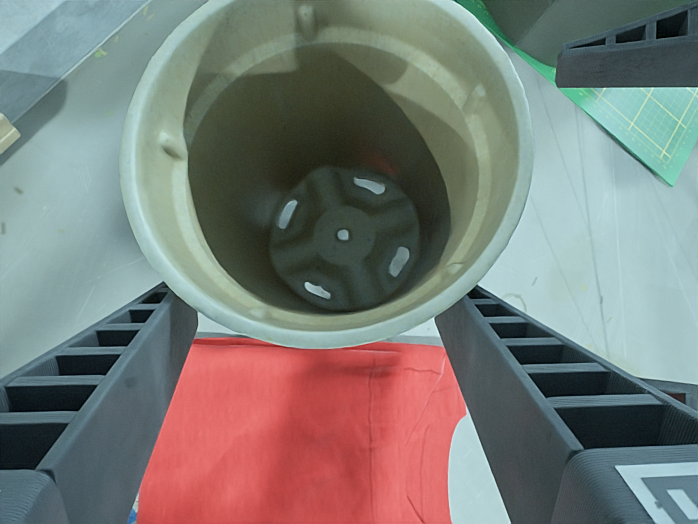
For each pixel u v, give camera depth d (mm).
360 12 130
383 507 413
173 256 111
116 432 77
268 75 143
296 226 195
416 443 435
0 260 384
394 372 429
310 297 187
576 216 524
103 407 72
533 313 490
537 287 497
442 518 428
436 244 160
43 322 383
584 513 59
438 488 432
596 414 73
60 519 60
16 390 76
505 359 84
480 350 96
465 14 117
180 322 113
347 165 198
